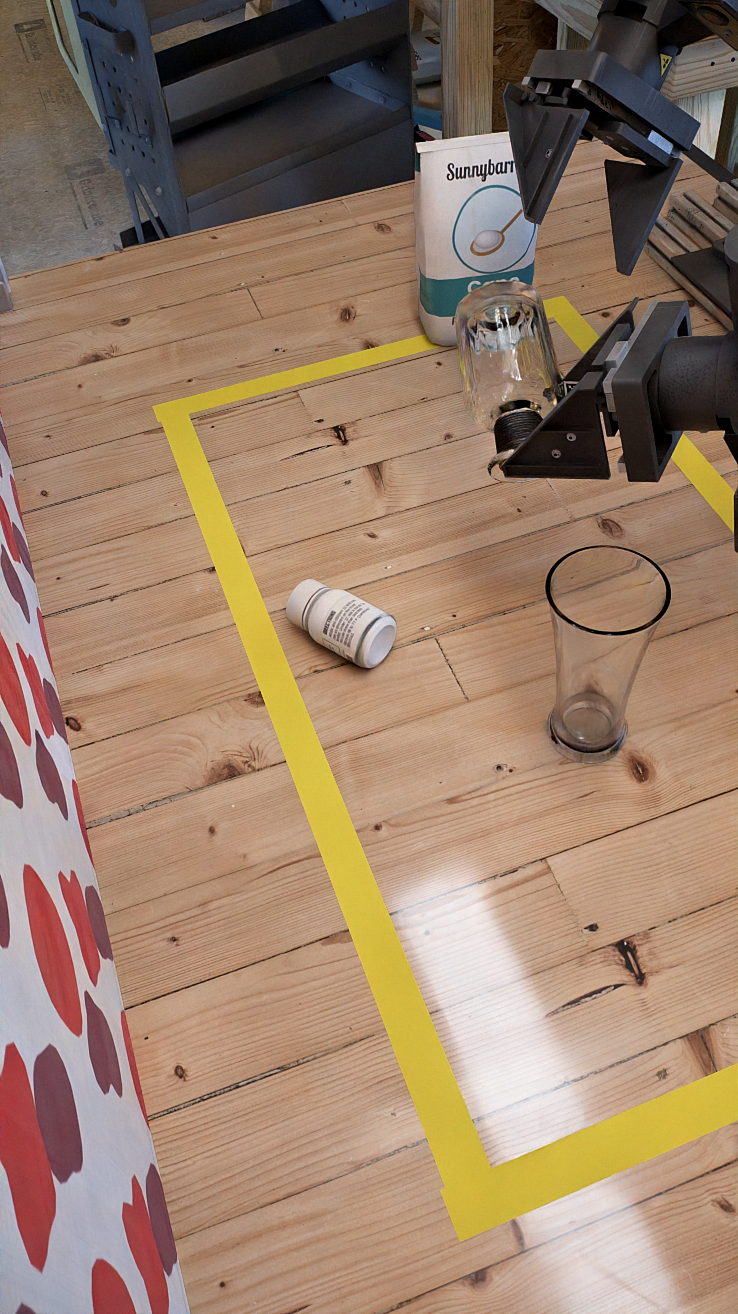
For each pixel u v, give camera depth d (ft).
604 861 2.398
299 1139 2.055
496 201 3.354
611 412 2.100
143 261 4.264
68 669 2.880
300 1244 1.935
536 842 2.441
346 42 7.540
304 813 2.535
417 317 3.865
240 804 2.563
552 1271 1.879
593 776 2.546
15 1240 1.075
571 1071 2.103
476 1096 2.085
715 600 2.881
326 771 2.607
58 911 1.873
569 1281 1.866
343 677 2.796
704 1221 1.913
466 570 3.018
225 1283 1.901
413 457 3.355
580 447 2.179
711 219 4.020
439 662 2.807
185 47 7.973
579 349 3.670
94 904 2.304
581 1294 1.852
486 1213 1.947
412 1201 1.970
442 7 6.557
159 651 2.899
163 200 7.730
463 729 2.661
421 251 3.482
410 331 3.809
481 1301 1.856
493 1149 2.019
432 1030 2.176
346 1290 1.882
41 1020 1.491
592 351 2.309
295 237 4.303
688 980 2.206
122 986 2.283
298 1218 1.964
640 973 2.223
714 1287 1.844
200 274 4.166
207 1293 1.893
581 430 2.135
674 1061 2.102
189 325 3.935
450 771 2.583
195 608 2.995
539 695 2.714
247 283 4.098
